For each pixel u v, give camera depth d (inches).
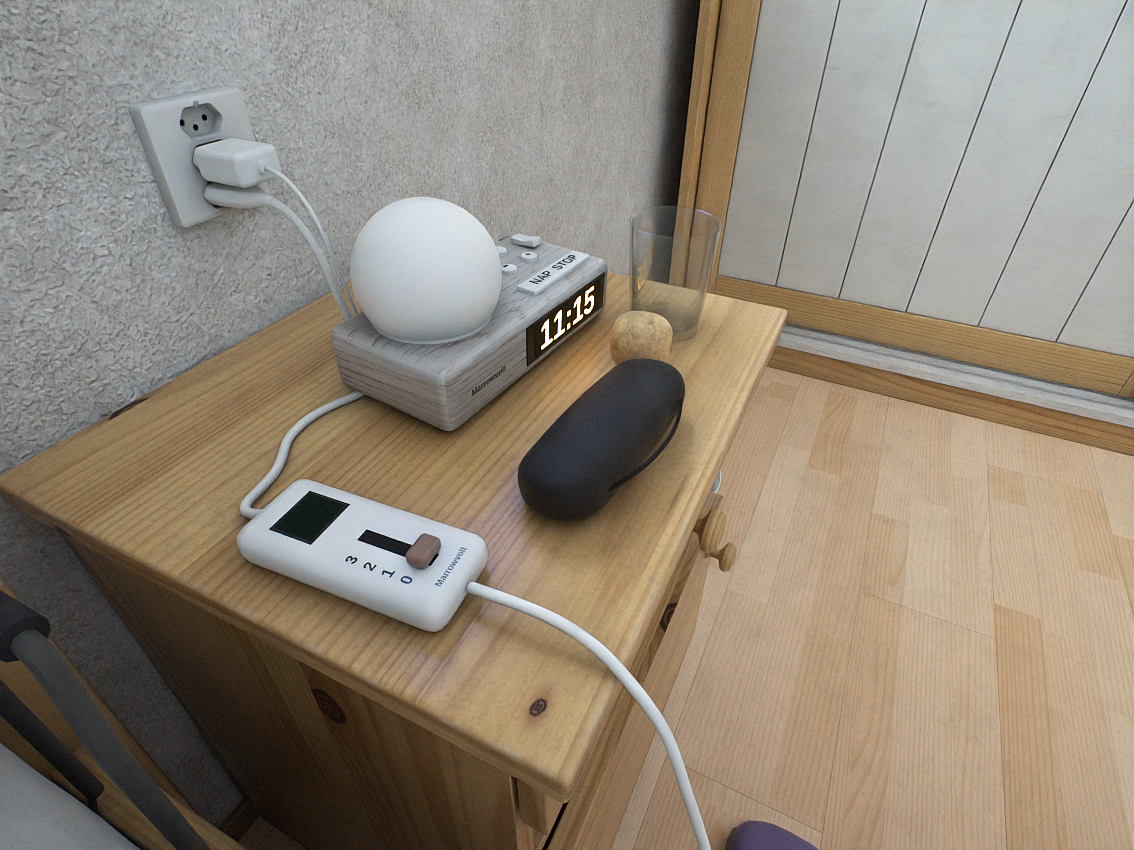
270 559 13.08
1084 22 40.45
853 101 48.14
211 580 13.44
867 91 47.41
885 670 35.87
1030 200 46.67
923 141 47.57
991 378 53.20
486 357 17.11
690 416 18.20
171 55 17.40
